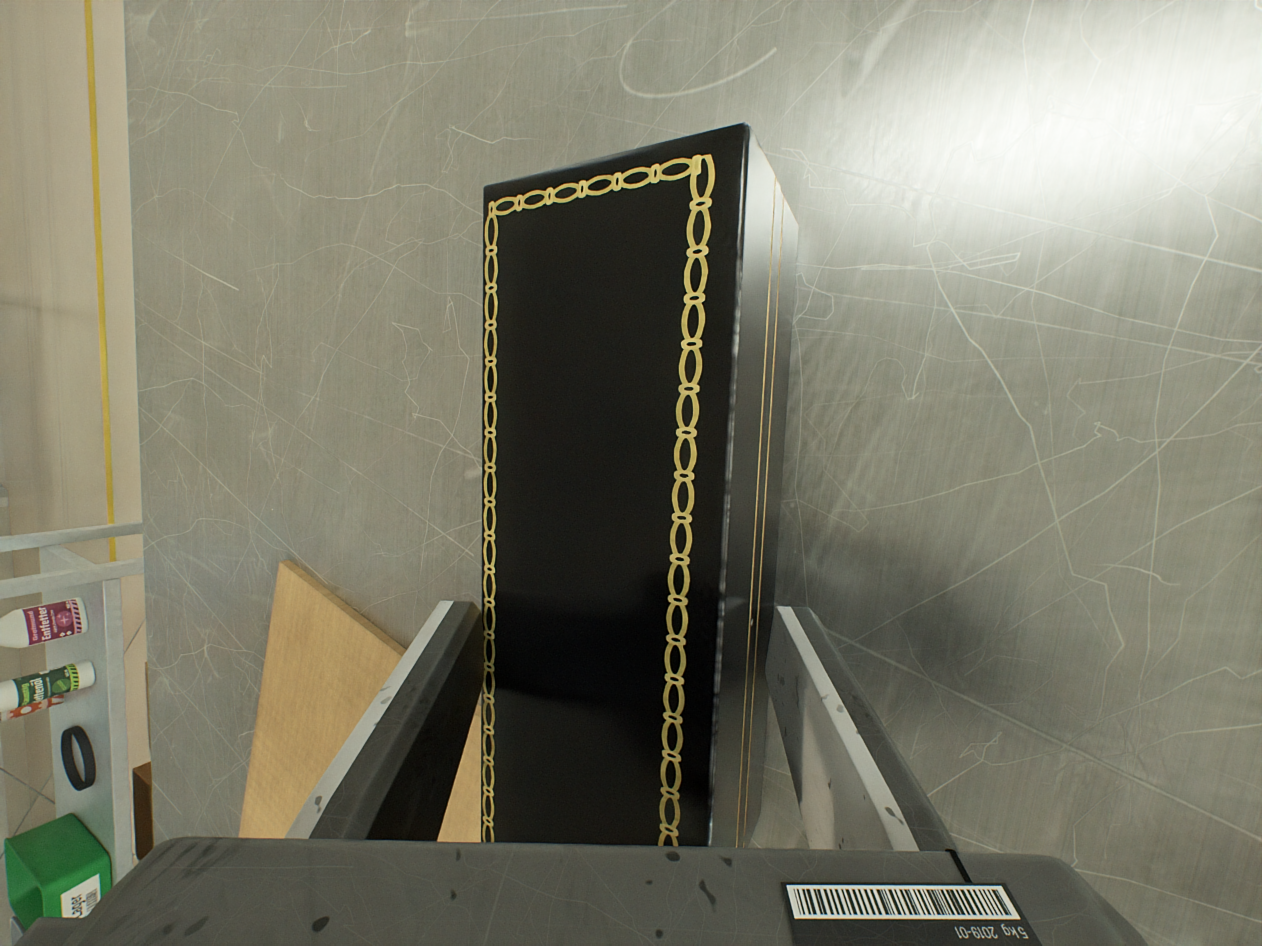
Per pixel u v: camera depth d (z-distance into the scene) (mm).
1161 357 95
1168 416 96
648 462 94
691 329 88
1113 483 100
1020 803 111
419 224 181
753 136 84
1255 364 90
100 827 1324
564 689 107
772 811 137
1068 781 107
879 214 115
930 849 63
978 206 107
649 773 99
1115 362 98
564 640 106
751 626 110
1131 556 100
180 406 273
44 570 1375
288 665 235
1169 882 101
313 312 213
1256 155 88
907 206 112
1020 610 108
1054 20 99
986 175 106
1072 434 102
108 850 1310
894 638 120
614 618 100
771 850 52
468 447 178
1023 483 107
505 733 116
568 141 151
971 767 115
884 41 112
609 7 141
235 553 258
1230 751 95
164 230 266
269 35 213
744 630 105
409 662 94
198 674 287
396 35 180
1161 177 94
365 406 202
